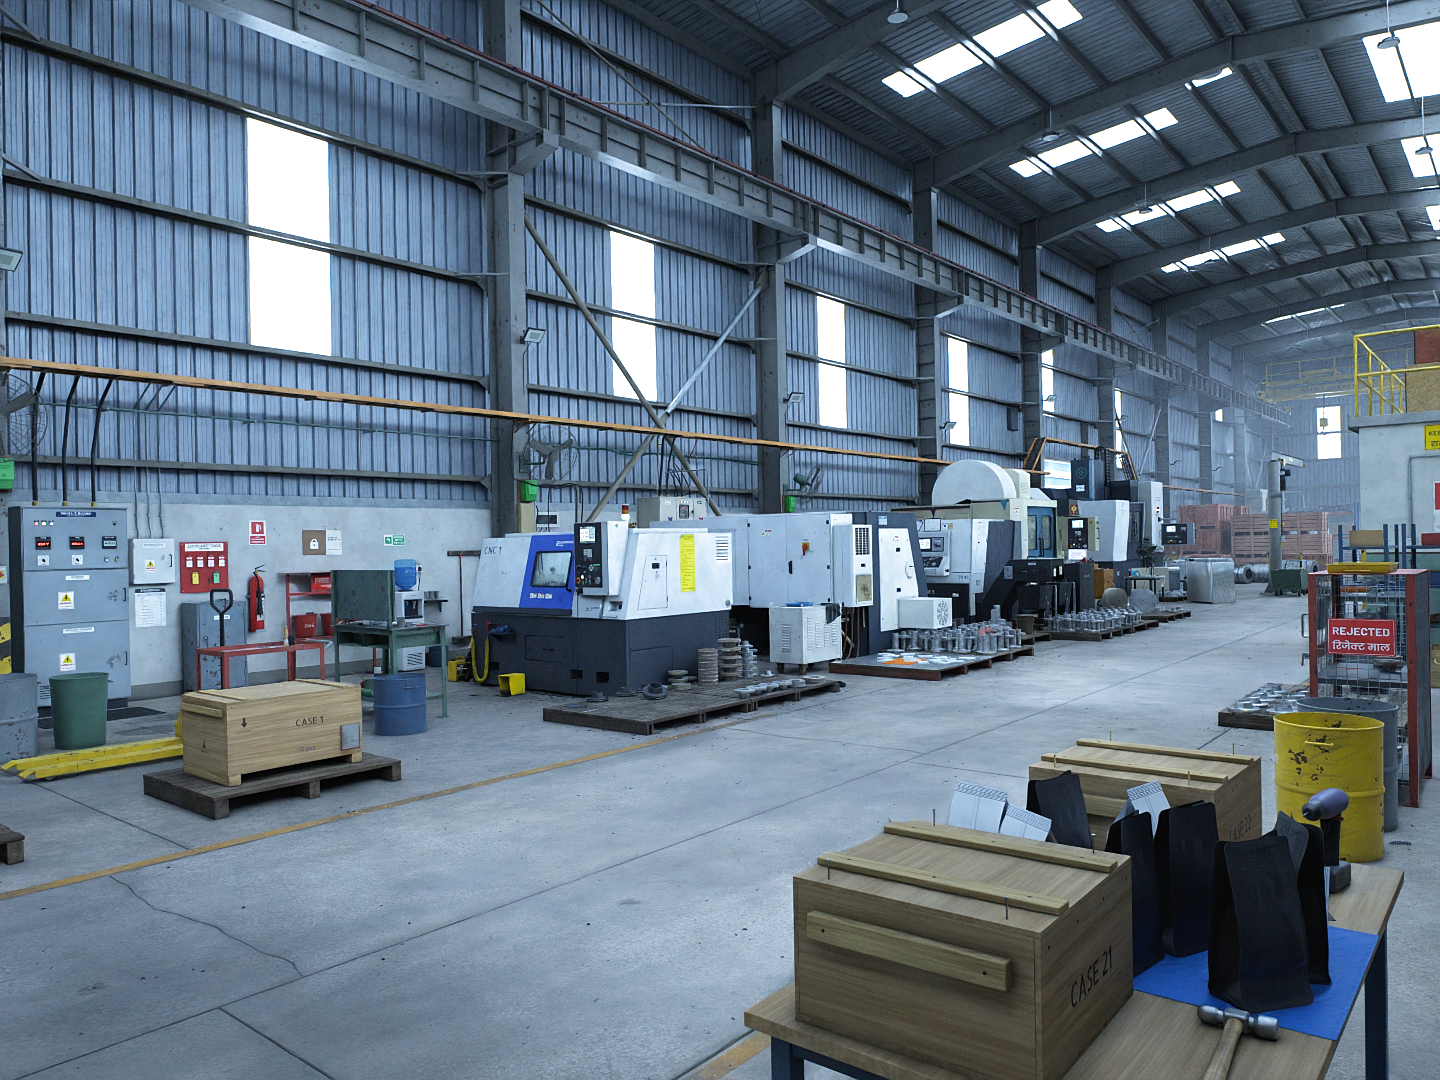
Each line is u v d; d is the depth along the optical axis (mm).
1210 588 21445
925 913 1437
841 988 1528
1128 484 25734
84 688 7711
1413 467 11723
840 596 12119
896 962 1443
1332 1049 1468
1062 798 2062
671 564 9927
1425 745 5700
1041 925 1357
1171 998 1621
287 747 6086
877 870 1566
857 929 1483
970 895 1469
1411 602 5299
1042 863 1616
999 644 12134
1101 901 1525
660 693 8961
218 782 5903
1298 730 4548
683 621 10069
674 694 9217
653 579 9725
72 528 9436
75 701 7681
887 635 12751
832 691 9865
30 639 9156
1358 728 4430
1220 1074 1351
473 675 10946
